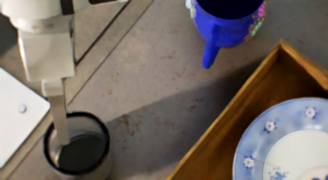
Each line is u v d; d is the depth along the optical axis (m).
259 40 1.074
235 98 0.981
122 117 1.041
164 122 1.036
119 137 1.031
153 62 1.068
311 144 0.990
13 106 1.829
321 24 1.080
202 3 1.073
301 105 0.996
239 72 1.058
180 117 1.038
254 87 1.044
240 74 1.057
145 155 1.021
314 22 1.081
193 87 1.053
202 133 1.029
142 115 1.041
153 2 1.101
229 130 1.025
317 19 1.083
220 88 1.051
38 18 0.687
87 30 1.907
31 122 1.813
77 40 1.898
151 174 1.011
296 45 1.070
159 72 1.062
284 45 1.004
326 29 1.077
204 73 1.059
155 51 1.074
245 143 0.980
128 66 1.067
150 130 1.033
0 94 1.841
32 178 1.015
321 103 0.995
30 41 0.715
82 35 1.903
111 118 1.041
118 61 1.071
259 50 1.069
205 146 1.005
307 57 0.996
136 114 1.042
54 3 0.681
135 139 1.029
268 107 1.034
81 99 1.052
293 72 1.047
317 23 1.080
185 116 1.038
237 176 0.965
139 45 1.078
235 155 0.973
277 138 0.993
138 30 1.086
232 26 0.979
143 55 1.072
